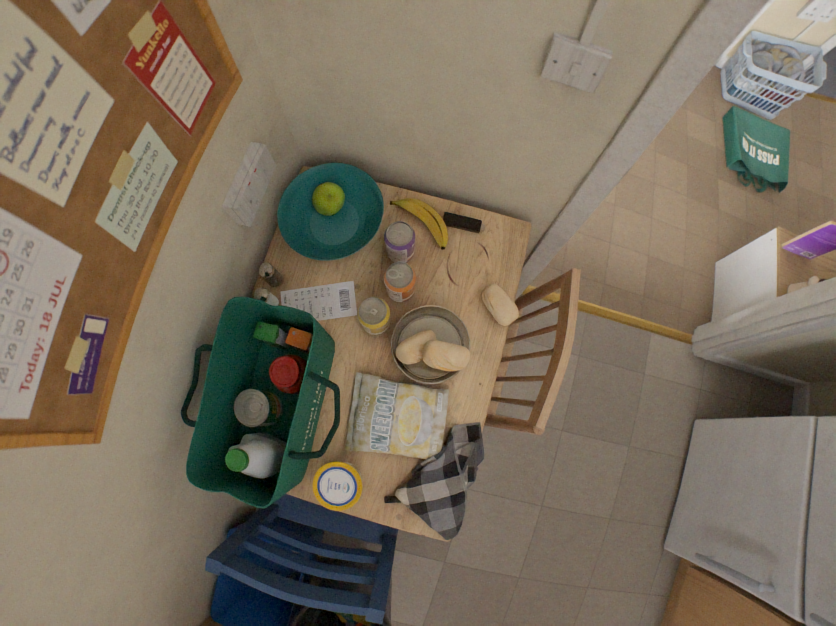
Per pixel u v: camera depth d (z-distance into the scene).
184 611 0.990
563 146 0.790
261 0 0.600
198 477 0.741
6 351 0.369
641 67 0.540
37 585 0.476
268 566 1.550
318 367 0.850
